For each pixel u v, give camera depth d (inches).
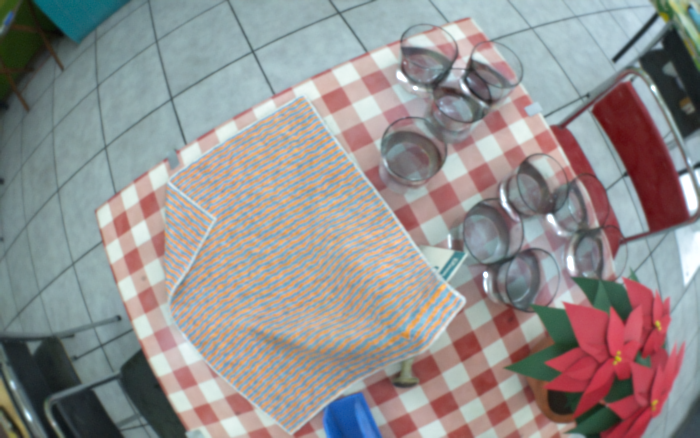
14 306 50.87
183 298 21.28
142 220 22.23
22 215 53.83
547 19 56.17
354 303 18.33
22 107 58.47
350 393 20.41
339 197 21.77
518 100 22.69
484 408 19.95
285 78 55.03
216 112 54.62
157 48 57.27
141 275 21.71
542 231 21.41
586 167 33.69
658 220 24.16
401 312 15.35
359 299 17.94
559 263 21.10
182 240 21.57
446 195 21.91
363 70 23.21
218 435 20.07
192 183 22.29
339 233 20.46
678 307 47.14
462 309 20.94
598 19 56.51
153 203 22.37
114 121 55.39
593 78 54.20
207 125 54.35
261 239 21.62
